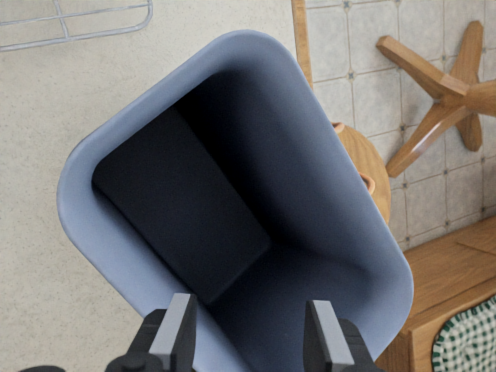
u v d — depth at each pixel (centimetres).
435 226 188.8
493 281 146.3
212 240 36.6
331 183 25.4
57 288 31.9
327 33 147.4
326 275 33.1
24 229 30.3
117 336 34.6
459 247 172.6
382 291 29.2
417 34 165.7
